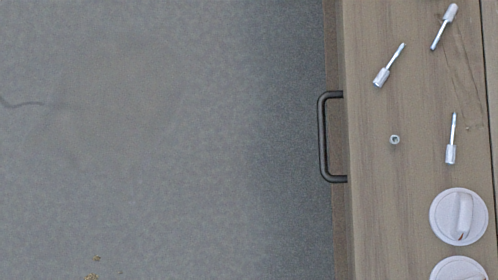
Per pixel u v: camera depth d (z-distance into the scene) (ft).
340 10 2.698
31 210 5.190
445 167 2.572
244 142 5.241
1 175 5.223
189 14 5.363
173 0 5.377
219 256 5.140
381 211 2.555
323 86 5.288
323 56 5.316
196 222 5.171
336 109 4.573
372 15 2.643
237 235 5.158
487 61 2.619
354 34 2.635
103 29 5.353
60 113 5.277
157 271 5.130
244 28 5.346
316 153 5.227
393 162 2.576
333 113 4.570
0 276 5.134
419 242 2.540
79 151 5.241
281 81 5.295
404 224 2.548
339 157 4.535
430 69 2.617
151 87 5.296
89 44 5.340
